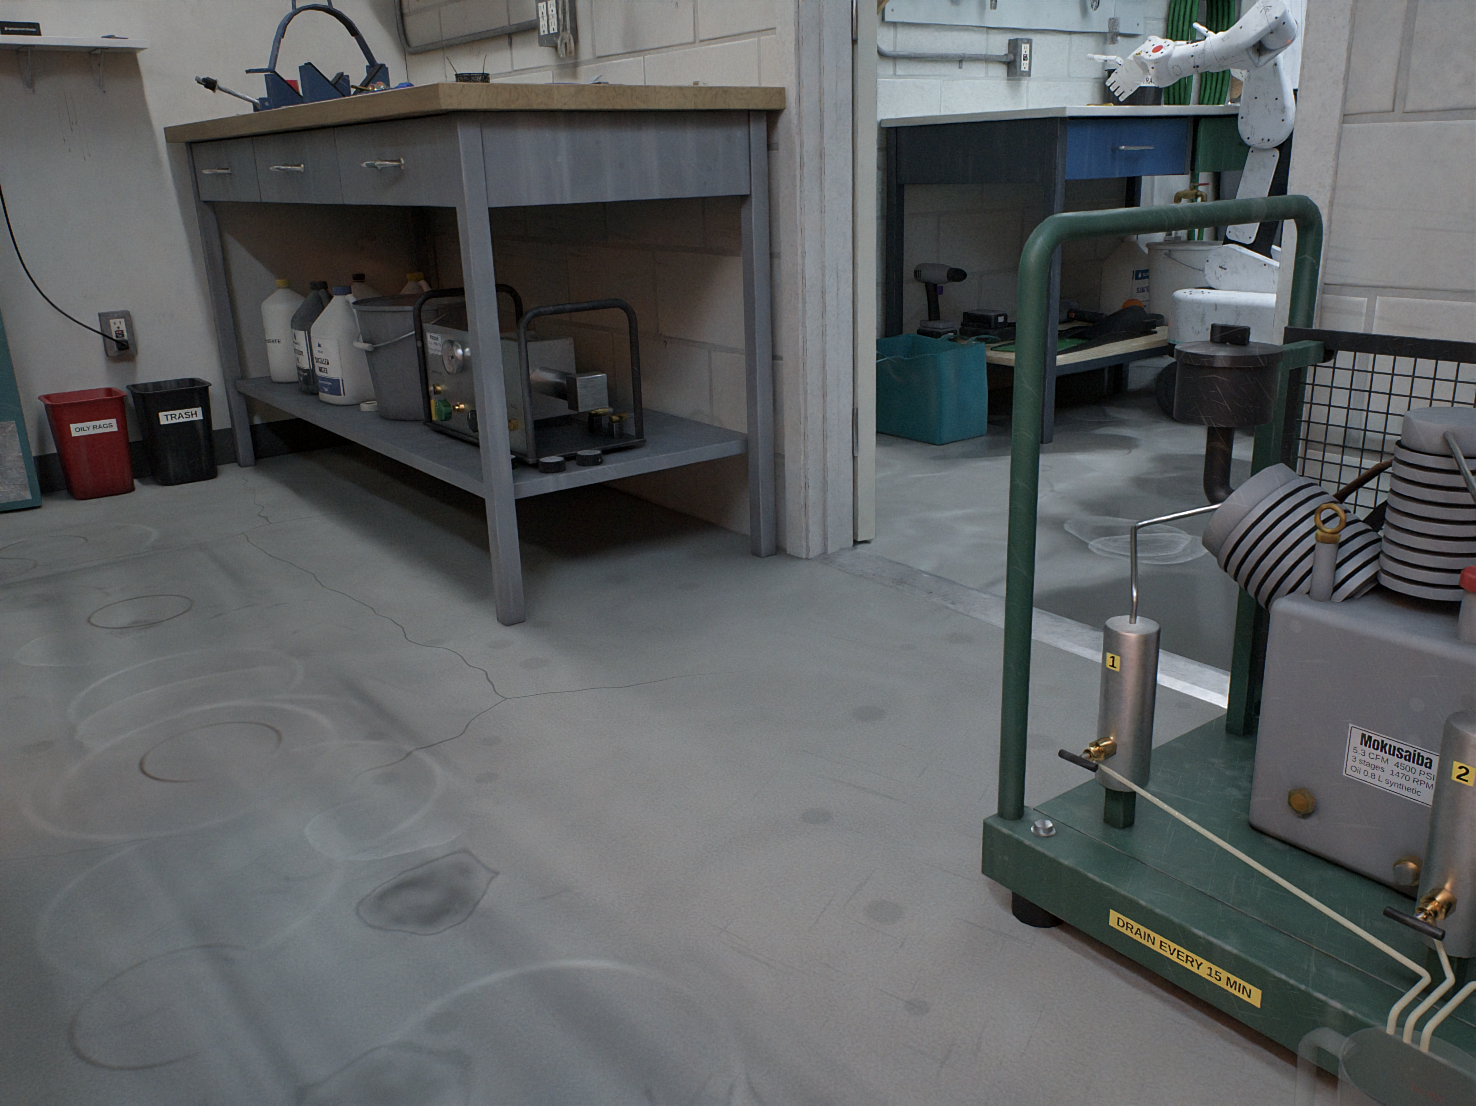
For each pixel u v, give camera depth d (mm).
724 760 1686
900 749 1701
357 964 1278
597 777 1651
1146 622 1240
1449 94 1394
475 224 1997
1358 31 1457
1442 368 1460
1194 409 1285
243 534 2827
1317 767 1208
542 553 2618
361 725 1829
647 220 2748
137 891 1422
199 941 1325
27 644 2195
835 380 2444
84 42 2967
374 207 3623
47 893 1425
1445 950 1000
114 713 1899
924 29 3711
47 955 1311
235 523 2919
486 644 2126
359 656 2091
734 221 2494
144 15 3161
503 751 1733
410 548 2682
